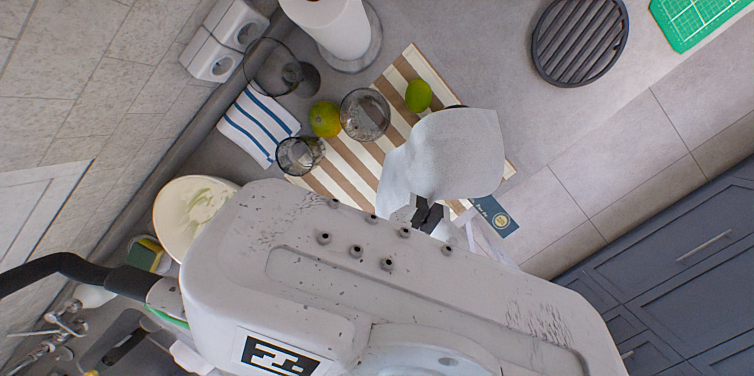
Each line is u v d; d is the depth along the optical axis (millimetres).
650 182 1479
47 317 596
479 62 550
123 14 304
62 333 761
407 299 109
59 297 748
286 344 76
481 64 551
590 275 1462
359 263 111
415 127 190
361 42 479
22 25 246
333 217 125
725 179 1331
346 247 115
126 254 760
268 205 116
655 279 1224
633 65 532
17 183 375
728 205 1243
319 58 568
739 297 992
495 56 544
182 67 433
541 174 1507
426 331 85
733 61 1280
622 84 544
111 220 646
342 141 618
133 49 346
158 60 388
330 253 110
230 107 600
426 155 181
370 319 94
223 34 397
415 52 551
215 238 91
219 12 388
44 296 693
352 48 471
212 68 427
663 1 496
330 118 543
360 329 88
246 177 663
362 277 109
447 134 176
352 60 550
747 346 887
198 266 81
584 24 517
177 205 624
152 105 449
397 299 107
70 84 320
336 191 657
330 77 578
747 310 953
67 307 630
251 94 580
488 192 215
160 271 752
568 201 1543
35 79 288
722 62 1284
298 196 127
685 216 1344
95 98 360
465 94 570
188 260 82
